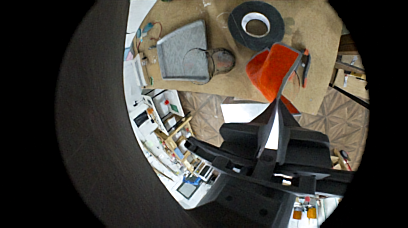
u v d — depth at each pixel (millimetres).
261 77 107
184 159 2074
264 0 81
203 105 1708
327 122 511
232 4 126
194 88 390
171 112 2224
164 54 364
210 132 2065
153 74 507
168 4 177
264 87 107
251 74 167
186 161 2128
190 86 396
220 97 1417
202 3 150
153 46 352
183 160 2043
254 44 155
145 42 387
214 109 1619
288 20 85
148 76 577
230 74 276
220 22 182
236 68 255
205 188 3757
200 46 264
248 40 156
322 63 85
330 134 498
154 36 325
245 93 285
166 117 2104
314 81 123
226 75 285
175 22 233
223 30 197
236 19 133
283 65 76
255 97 272
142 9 184
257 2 80
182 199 3073
